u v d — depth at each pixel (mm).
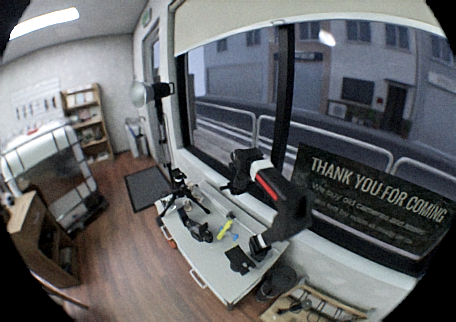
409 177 1660
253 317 533
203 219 708
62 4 517
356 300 268
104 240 992
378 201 338
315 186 548
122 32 2026
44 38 820
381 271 237
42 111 1369
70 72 1635
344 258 376
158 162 2489
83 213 1086
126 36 2164
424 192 188
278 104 555
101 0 853
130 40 2253
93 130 2269
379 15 175
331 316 367
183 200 833
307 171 566
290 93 543
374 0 165
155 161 2578
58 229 627
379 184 336
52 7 442
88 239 926
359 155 2799
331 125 5055
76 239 856
